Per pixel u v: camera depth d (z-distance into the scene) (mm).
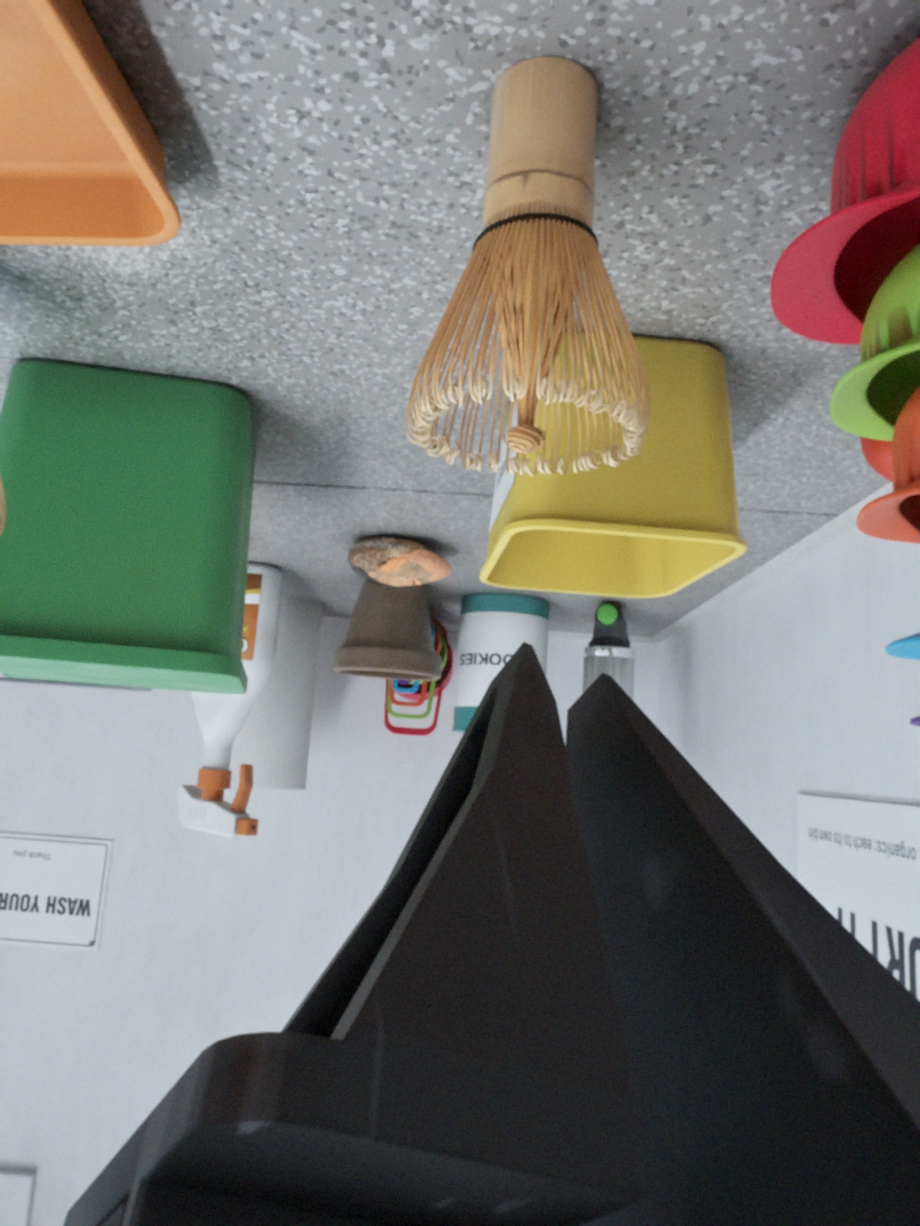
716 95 242
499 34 226
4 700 1232
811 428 464
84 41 220
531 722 108
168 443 442
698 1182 91
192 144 276
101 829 1195
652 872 110
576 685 1219
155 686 550
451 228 311
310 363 427
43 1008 1153
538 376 197
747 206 288
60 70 246
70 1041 1145
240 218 313
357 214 306
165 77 249
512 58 234
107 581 422
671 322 365
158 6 225
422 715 1079
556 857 84
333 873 1178
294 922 1167
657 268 327
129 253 340
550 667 1224
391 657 887
